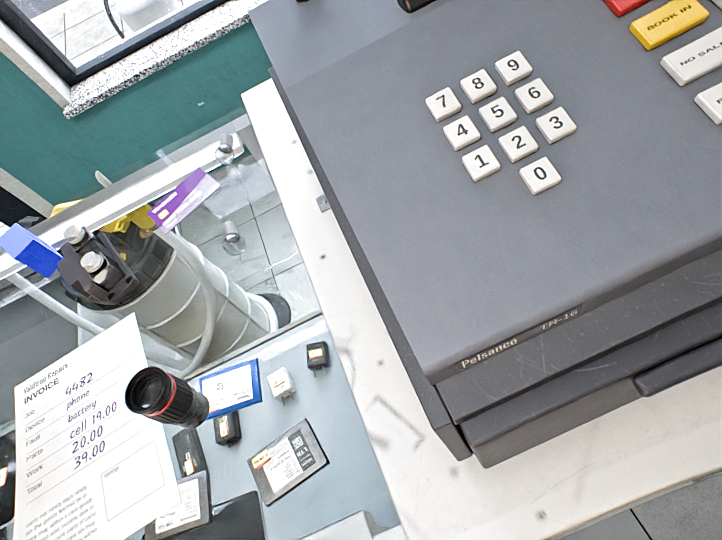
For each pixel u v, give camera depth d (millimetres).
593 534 1089
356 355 427
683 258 269
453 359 271
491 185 295
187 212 587
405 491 361
